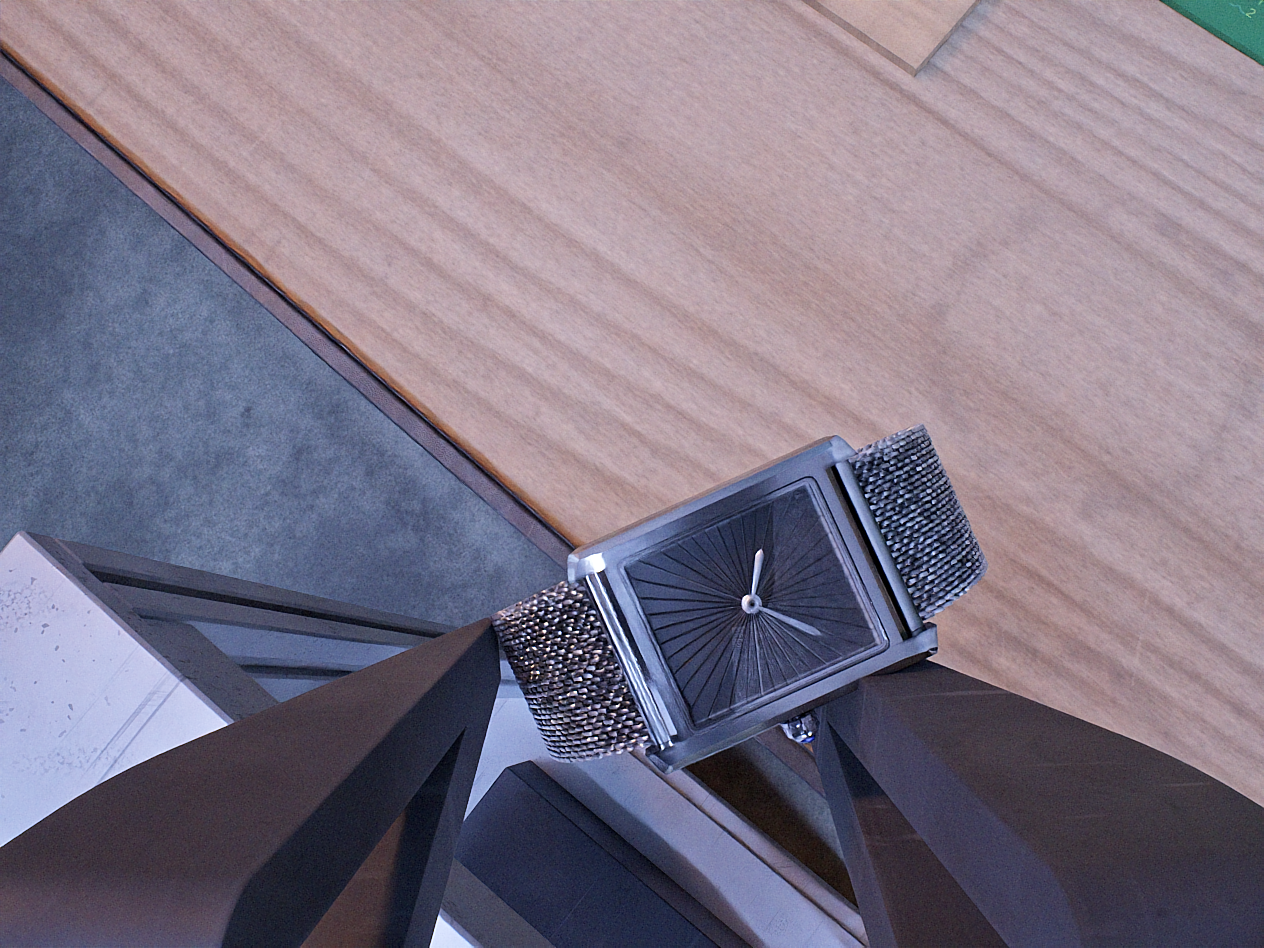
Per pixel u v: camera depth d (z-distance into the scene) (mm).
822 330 269
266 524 1281
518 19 296
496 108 292
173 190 298
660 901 911
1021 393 261
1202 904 68
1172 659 245
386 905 110
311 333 271
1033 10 280
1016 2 281
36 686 323
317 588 1258
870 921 115
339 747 95
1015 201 271
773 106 283
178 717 317
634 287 277
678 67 288
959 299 267
